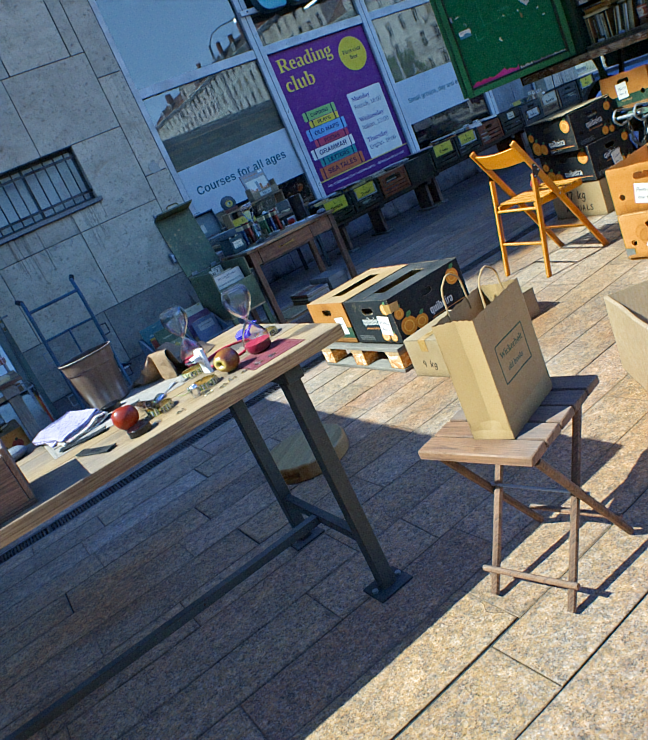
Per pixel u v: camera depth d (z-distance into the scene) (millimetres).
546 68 4818
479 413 1401
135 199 7204
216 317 4726
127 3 7254
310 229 4831
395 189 7816
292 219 5157
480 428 1418
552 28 4478
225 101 11600
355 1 8633
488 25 4513
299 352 1557
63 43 6646
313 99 8500
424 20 9666
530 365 1437
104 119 6945
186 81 7569
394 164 8116
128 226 7194
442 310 3409
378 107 9031
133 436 1429
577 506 1470
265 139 8205
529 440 1337
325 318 3812
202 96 11373
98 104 6896
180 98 11175
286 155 8376
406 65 10444
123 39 7277
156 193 7320
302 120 8446
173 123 11156
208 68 7690
